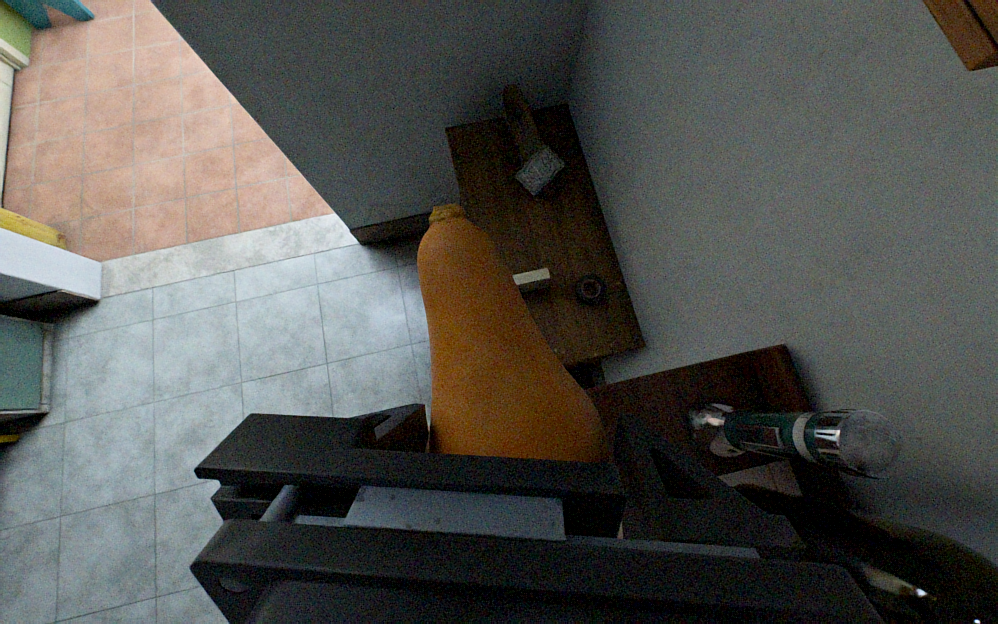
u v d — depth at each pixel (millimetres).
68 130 1462
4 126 1444
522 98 796
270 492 78
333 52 659
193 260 1325
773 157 369
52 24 1587
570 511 69
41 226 1289
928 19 235
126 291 1300
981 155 225
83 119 1473
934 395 278
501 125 859
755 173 395
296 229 1349
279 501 70
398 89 761
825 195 326
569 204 811
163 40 1561
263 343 1255
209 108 1479
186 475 1161
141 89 1504
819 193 331
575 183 822
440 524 64
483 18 661
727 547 65
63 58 1544
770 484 396
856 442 234
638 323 748
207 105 1482
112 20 1589
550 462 72
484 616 52
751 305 444
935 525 297
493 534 62
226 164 1418
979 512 266
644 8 521
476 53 723
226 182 1400
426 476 70
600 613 53
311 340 1256
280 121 771
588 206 809
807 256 356
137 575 1097
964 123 230
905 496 315
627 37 580
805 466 382
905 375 294
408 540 59
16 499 1149
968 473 268
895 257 283
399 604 54
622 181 706
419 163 993
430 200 1172
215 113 1473
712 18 406
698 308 553
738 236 440
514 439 106
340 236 1341
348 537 59
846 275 323
